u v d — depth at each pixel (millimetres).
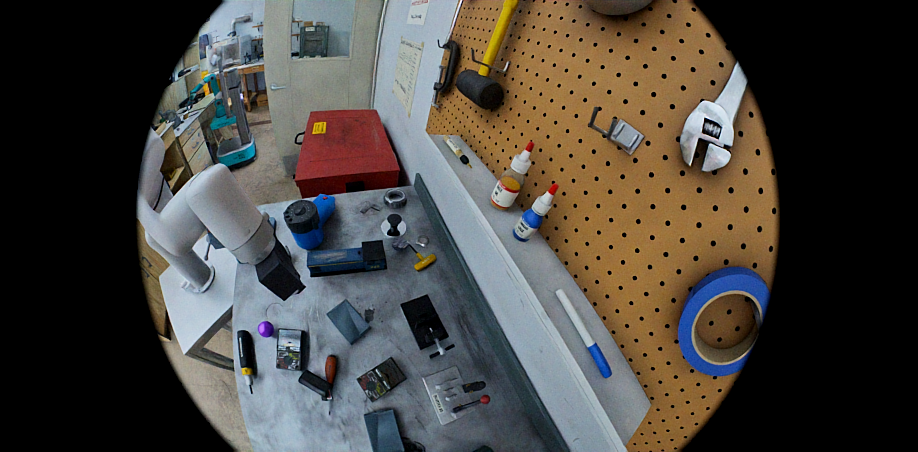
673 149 153
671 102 141
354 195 776
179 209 139
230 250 200
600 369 194
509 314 481
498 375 481
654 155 173
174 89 814
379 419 325
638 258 205
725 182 108
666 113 149
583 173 259
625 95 184
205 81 940
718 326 111
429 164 770
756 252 79
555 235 317
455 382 403
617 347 226
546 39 251
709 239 129
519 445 352
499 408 418
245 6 1428
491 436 364
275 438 219
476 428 374
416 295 585
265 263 236
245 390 260
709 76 93
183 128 875
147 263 461
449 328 544
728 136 87
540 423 375
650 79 152
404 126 985
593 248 261
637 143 186
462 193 357
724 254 114
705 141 111
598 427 254
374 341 465
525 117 329
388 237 687
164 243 118
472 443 345
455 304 598
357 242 645
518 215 361
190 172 1082
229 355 739
